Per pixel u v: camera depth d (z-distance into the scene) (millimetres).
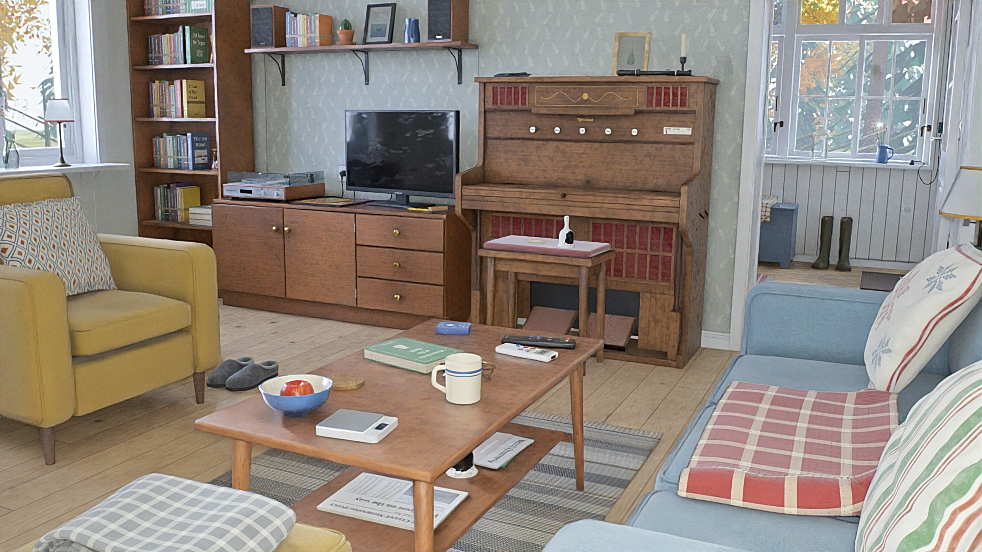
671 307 3649
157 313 2718
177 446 2643
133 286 2992
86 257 2839
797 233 6401
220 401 3073
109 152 4733
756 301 2322
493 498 1903
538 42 4034
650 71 3568
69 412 2444
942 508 887
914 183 5994
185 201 4930
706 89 3505
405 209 4123
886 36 6029
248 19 4695
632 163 3662
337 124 4596
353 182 4415
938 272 1805
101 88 4625
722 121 3733
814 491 1288
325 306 4339
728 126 3726
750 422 1653
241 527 1296
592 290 3961
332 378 1906
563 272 3427
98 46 4577
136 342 2677
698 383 3378
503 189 3678
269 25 4462
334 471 2470
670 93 3527
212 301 2957
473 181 3870
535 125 3822
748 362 2202
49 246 2716
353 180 4413
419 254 3980
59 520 2131
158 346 2769
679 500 1369
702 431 1616
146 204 4972
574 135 3752
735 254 3796
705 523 1282
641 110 3590
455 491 1918
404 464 1463
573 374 2279
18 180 2825
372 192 4572
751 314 2336
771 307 2299
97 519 1268
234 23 4596
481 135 3928
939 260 1842
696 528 1265
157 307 2748
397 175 4246
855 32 6107
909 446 1021
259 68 4758
